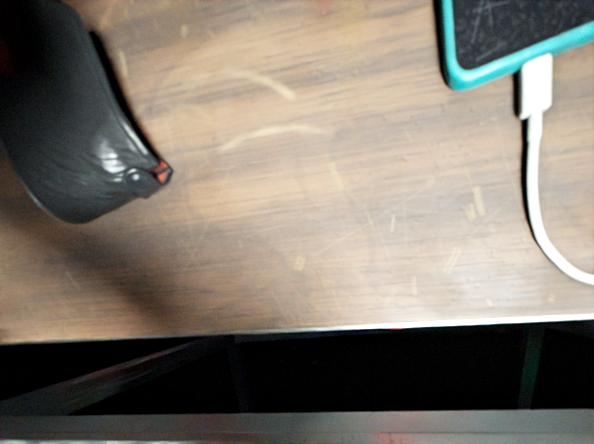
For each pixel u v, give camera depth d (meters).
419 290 0.173
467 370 0.920
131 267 0.200
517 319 0.171
